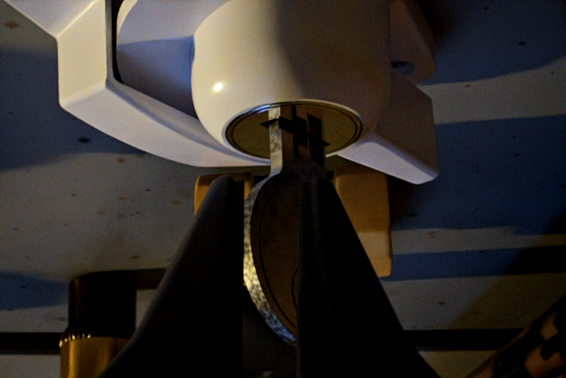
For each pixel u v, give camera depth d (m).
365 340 0.082
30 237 0.259
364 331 0.083
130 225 0.255
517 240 0.277
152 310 0.085
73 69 0.156
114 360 0.080
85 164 0.223
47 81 0.191
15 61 0.184
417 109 0.173
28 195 0.236
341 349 0.081
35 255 0.270
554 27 0.182
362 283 0.090
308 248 0.095
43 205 0.242
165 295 0.087
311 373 0.089
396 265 0.290
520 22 0.180
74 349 0.275
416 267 0.292
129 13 0.144
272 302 0.134
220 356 0.081
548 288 0.316
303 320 0.096
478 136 0.219
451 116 0.211
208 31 0.145
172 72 0.155
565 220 0.265
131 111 0.153
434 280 0.303
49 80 0.190
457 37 0.183
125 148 0.217
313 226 0.099
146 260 0.277
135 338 0.082
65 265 0.278
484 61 0.191
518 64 0.193
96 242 0.264
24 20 0.172
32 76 0.189
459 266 0.293
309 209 0.102
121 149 0.217
